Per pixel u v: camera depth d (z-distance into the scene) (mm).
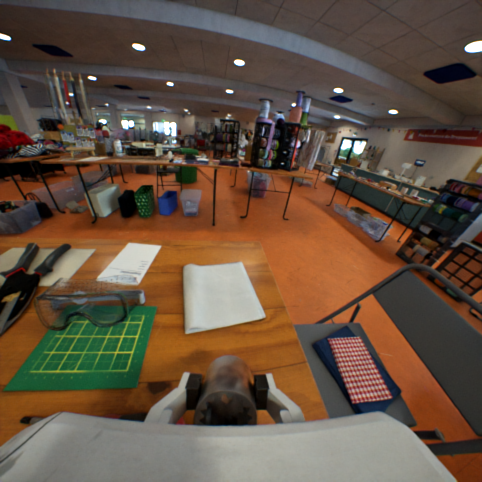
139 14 1745
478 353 281
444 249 1569
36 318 227
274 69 3445
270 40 2131
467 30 1321
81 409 155
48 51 2884
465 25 1279
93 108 11863
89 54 3145
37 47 2702
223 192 3256
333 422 68
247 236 1962
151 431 61
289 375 221
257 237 1971
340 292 1355
